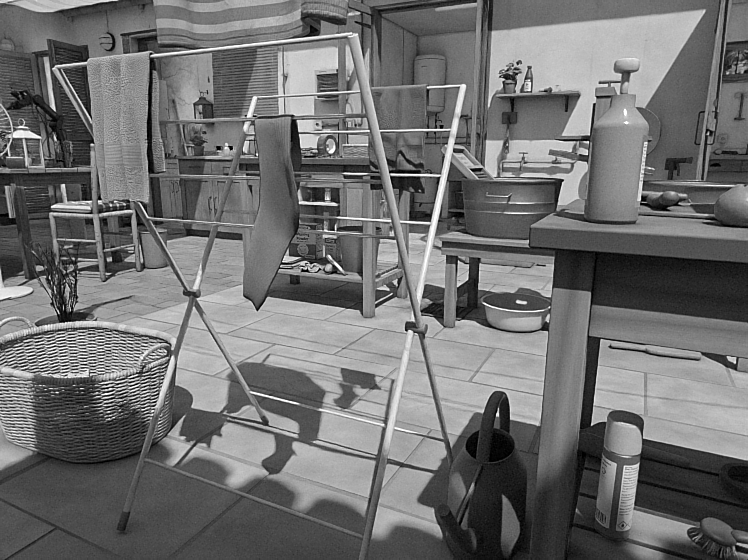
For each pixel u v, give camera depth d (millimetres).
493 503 1047
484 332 2548
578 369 708
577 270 682
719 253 583
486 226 2445
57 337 1781
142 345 1738
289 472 1407
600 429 1099
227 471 1407
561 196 4245
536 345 2373
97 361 1815
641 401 1828
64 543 1141
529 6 4063
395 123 1245
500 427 1277
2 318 2719
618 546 808
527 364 2151
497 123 4349
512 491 1070
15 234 5643
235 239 5354
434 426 1651
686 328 649
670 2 3663
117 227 4141
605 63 3914
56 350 1779
